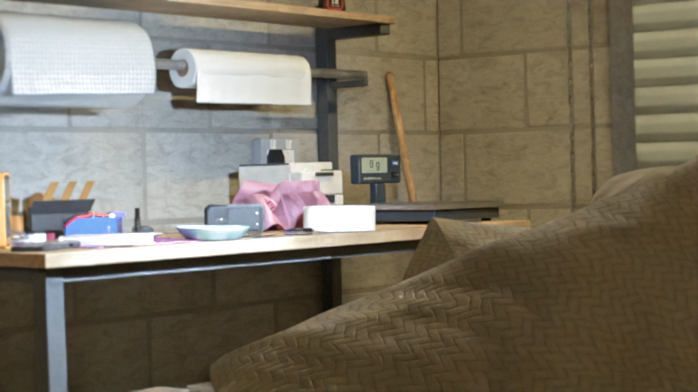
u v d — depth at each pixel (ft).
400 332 1.008
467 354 0.987
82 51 9.935
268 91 11.618
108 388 11.152
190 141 11.850
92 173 11.054
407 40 14.058
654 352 1.028
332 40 12.946
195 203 11.886
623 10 12.804
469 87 14.195
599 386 0.982
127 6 10.824
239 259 9.456
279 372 0.975
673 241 1.113
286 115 12.733
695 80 12.458
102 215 9.796
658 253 1.099
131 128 11.365
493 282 1.059
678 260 1.099
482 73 14.091
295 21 12.215
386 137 13.801
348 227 10.147
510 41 13.866
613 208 1.149
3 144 10.414
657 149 12.703
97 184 11.091
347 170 13.362
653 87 12.748
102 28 10.210
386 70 13.813
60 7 10.815
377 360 0.981
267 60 11.644
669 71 12.594
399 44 13.962
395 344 0.996
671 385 1.006
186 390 10.676
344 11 12.065
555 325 1.022
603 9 13.193
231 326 12.193
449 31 14.327
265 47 12.541
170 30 11.678
